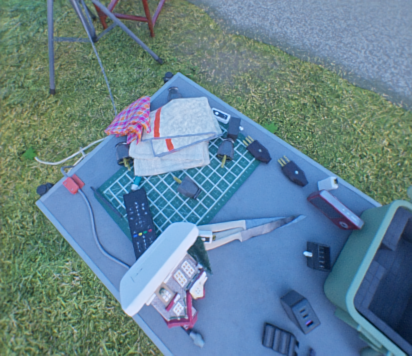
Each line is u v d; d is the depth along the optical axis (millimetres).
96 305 872
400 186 1052
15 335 836
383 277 379
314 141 1159
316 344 355
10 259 946
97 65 1411
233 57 1420
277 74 1356
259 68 1377
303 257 407
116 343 821
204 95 567
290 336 350
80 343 823
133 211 421
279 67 1379
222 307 377
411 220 355
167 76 587
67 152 1156
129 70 1382
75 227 436
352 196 453
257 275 396
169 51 1453
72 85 1345
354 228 386
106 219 442
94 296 885
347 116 1221
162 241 371
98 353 804
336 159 1115
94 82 1352
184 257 348
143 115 476
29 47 1490
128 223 411
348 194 455
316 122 1204
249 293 385
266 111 1243
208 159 481
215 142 507
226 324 367
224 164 484
